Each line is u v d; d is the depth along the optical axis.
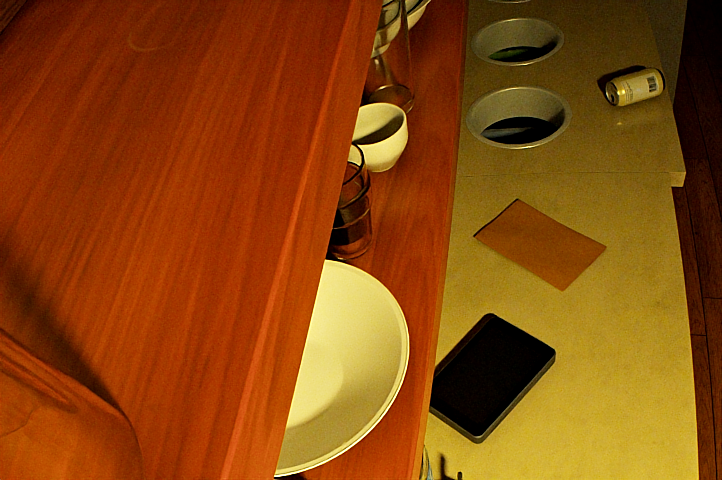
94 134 0.274
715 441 1.642
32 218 0.262
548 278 1.088
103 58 0.307
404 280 0.526
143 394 0.195
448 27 0.652
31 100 0.316
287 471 0.440
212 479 0.173
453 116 0.587
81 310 0.223
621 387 0.965
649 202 1.077
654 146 1.121
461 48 0.630
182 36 0.287
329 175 0.233
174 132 0.250
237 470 0.179
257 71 0.249
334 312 0.509
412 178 0.571
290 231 0.203
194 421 0.184
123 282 0.221
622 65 1.237
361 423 0.440
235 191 0.220
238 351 0.188
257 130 0.231
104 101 0.284
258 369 0.186
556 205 1.149
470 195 1.233
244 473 0.183
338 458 0.480
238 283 0.200
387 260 0.541
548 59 1.322
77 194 0.256
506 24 1.440
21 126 0.306
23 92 0.325
